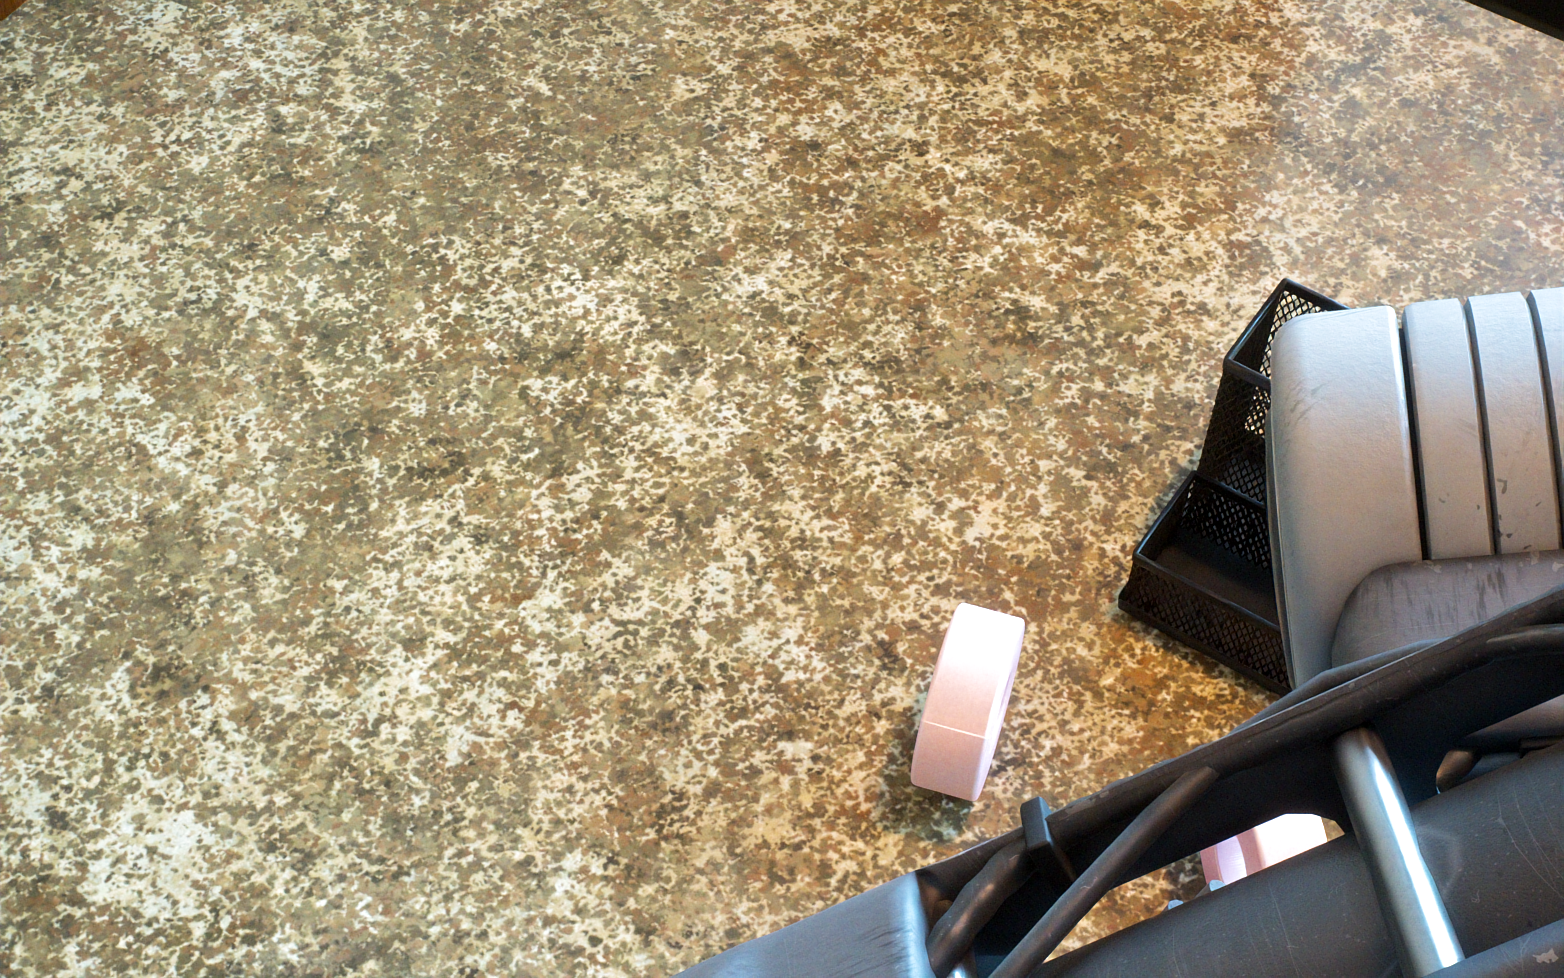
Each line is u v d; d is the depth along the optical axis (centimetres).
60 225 115.5
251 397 110.0
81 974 93.7
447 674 102.0
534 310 113.5
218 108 120.2
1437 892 35.7
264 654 102.2
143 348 111.4
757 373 111.7
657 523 106.7
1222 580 105.8
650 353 112.2
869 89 122.4
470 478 107.8
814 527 106.9
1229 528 105.6
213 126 119.5
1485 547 51.0
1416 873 35.9
